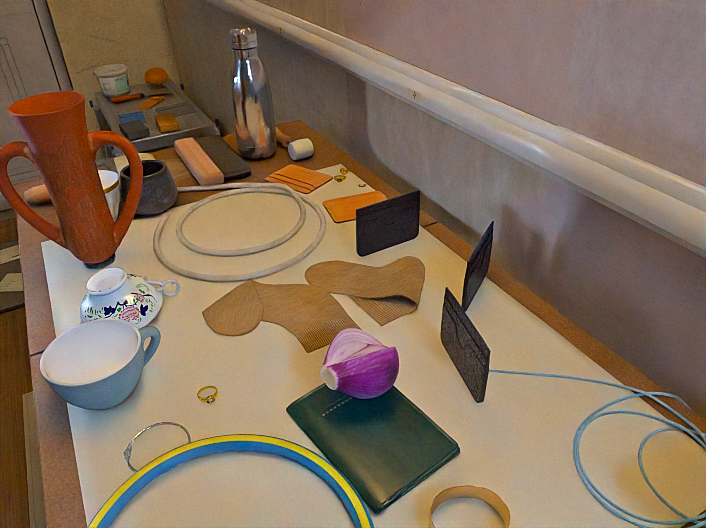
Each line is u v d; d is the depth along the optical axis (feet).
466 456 1.654
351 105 3.509
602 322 2.183
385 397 1.811
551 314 2.161
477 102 2.385
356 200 2.912
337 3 3.279
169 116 6.060
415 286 2.246
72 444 1.736
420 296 2.236
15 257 7.038
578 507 1.508
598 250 2.094
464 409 1.797
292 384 1.911
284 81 4.386
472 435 1.714
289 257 2.541
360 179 3.153
